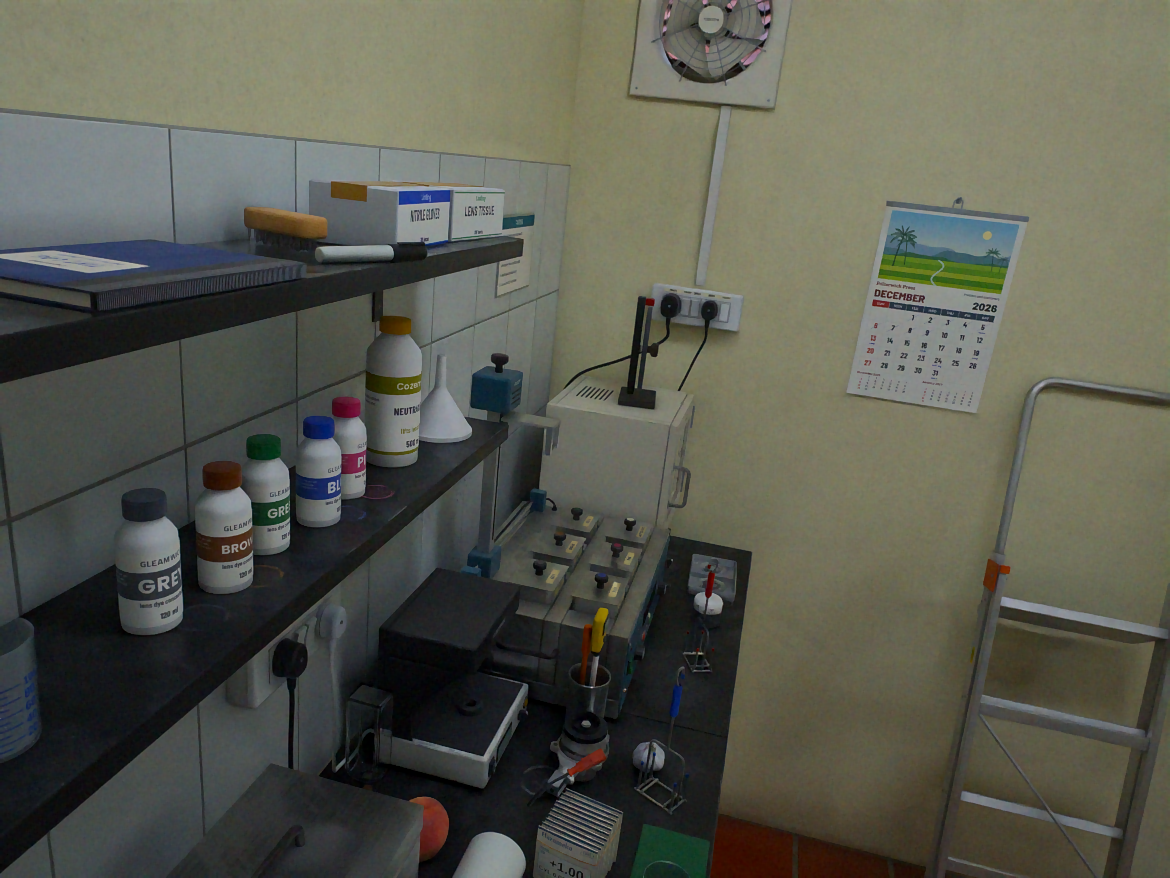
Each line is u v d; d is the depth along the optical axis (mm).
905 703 2238
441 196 988
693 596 1924
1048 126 1779
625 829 1224
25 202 614
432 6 1200
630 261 2071
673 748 1408
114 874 846
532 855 1160
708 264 2029
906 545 2113
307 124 954
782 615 2249
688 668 1641
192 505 861
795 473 2127
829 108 1868
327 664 1228
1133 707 2096
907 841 2358
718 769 1370
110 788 817
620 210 2041
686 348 2101
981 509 2043
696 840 1213
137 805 862
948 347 1949
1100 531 1993
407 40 1146
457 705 1342
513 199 1665
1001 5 1737
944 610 2139
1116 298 1843
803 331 2021
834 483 2111
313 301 688
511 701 1379
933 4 1765
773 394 2082
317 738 1239
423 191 931
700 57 1921
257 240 836
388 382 1026
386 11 1079
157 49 720
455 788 1266
